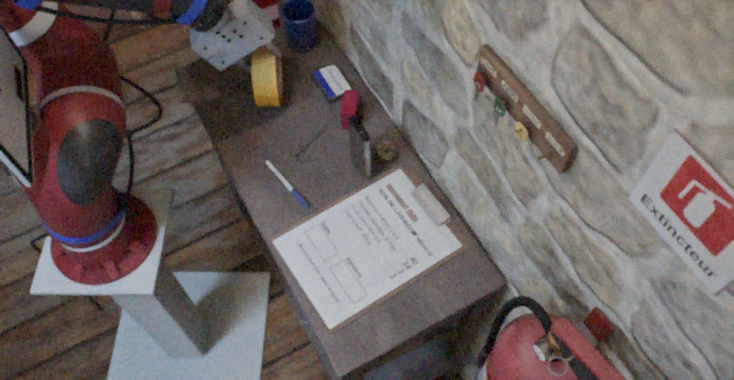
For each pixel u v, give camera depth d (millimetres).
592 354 824
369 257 1250
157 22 1013
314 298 1208
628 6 640
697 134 636
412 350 1726
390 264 1243
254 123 1414
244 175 1347
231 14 1230
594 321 984
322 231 1278
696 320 763
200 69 1490
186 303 1749
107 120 1066
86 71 1090
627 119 712
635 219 783
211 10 1179
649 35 632
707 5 562
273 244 1265
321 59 1506
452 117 1151
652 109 674
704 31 577
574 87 772
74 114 1043
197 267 2084
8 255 2104
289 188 1322
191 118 2381
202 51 1261
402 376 1691
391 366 1704
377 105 1440
